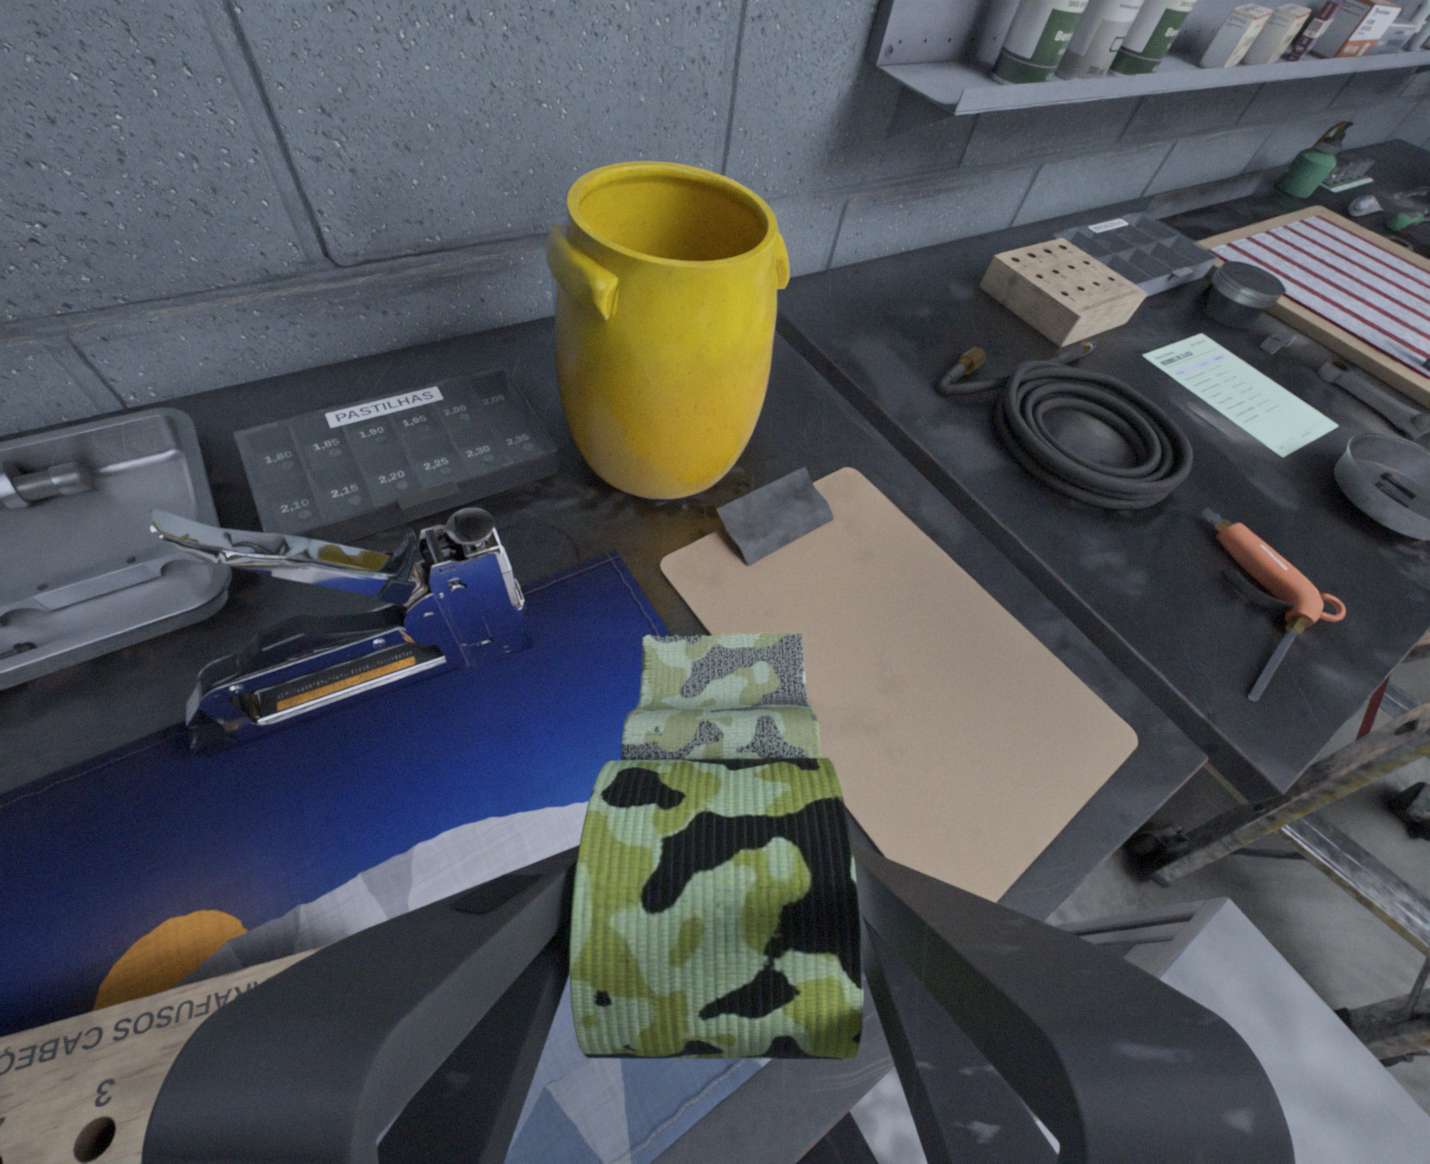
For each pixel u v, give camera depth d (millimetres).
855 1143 801
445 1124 84
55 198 406
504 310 638
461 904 91
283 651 330
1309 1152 311
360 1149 56
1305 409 799
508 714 405
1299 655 556
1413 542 672
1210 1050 58
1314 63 878
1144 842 1283
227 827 346
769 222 408
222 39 396
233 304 504
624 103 551
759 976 102
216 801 353
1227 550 617
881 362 731
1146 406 701
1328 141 1211
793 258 803
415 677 398
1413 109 1593
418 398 521
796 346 763
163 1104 56
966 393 702
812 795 117
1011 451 660
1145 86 711
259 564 277
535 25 475
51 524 439
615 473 496
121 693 381
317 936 323
